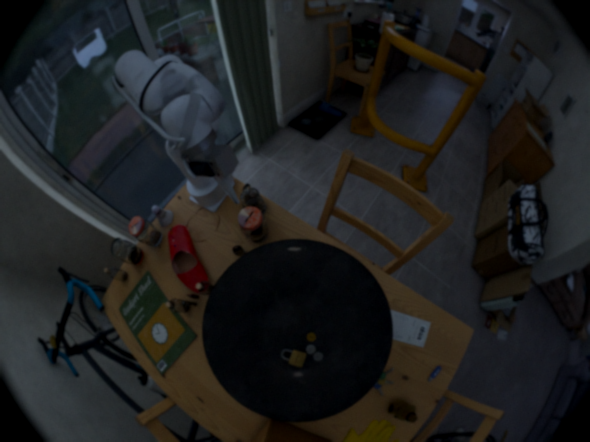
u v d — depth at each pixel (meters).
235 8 0.684
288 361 0.454
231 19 0.704
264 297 0.516
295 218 0.649
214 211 0.657
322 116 1.900
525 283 0.739
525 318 1.010
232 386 0.392
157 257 0.596
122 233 1.101
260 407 0.370
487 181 1.548
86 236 0.752
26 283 0.334
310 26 1.158
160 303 0.529
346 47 1.690
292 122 1.815
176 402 0.400
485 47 2.221
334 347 0.466
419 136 1.829
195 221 0.648
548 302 1.004
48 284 0.525
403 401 0.391
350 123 1.869
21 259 0.323
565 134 0.607
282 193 1.545
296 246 0.542
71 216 0.618
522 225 0.771
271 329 0.489
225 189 0.453
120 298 0.528
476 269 1.245
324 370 0.437
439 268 1.289
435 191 1.555
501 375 0.836
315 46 1.375
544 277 0.757
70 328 0.519
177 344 0.481
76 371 0.332
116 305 0.516
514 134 1.157
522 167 1.154
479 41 2.395
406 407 0.353
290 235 0.627
